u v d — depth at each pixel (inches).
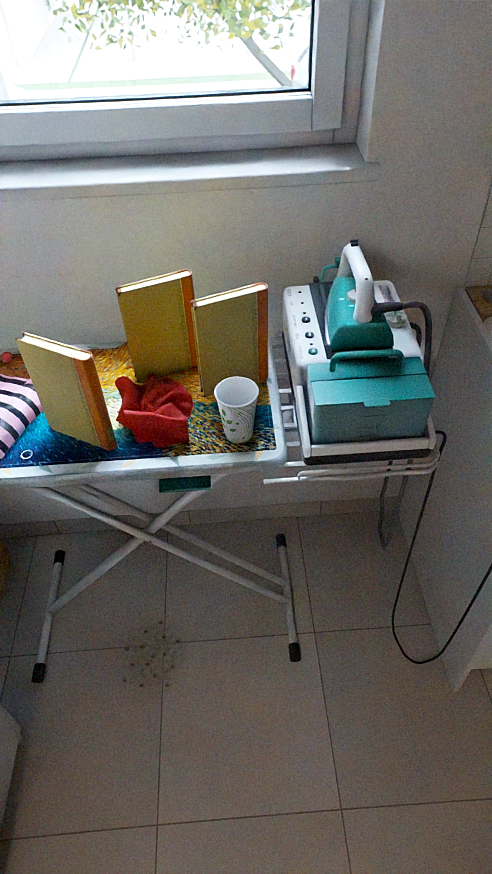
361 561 76.77
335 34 43.78
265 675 67.18
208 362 45.70
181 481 45.36
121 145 49.09
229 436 44.21
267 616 71.98
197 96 47.35
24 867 56.05
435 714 63.93
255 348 46.55
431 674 66.78
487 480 52.04
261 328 45.39
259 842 56.69
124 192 47.10
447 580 63.96
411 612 71.83
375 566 76.22
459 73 43.56
